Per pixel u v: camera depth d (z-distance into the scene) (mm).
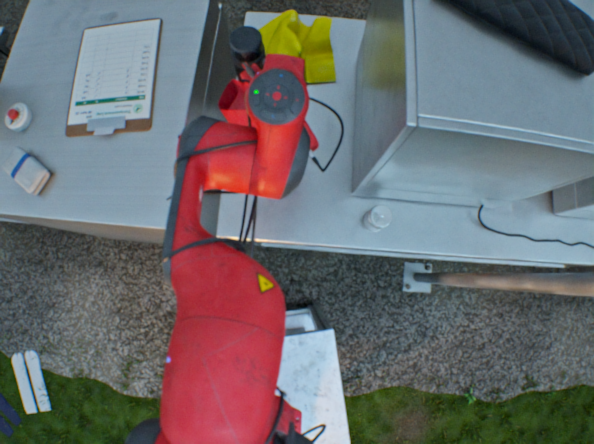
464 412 1563
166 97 783
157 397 1570
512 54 431
